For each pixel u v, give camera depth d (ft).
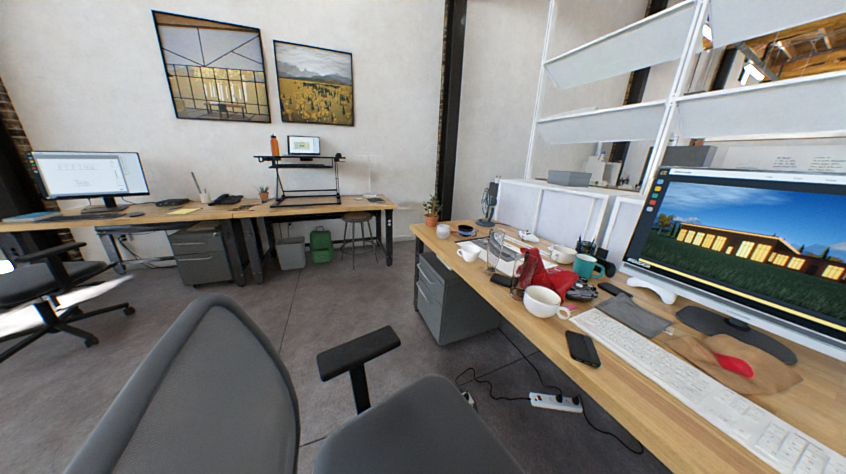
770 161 15.608
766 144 15.726
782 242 1.579
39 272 3.923
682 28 3.203
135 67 5.696
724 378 1.443
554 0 4.827
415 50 8.345
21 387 3.229
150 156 6.371
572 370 1.628
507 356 4.387
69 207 5.977
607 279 2.897
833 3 2.238
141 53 5.660
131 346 4.141
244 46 6.413
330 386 3.668
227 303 1.097
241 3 6.129
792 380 1.394
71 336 4.256
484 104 10.151
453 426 1.890
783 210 1.576
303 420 3.133
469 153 10.632
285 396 1.325
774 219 1.614
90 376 3.499
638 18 12.268
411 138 9.355
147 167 6.417
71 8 4.955
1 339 3.719
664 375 1.482
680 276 2.120
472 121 10.183
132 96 5.842
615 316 2.120
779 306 1.584
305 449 2.795
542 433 3.053
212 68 6.286
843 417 1.214
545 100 11.421
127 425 0.498
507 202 5.588
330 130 8.105
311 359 4.167
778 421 1.164
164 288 6.084
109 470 0.432
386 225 7.580
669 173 2.206
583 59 4.566
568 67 4.933
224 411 0.800
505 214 5.691
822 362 1.600
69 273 3.920
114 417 0.496
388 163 9.310
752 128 2.860
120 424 0.489
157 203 6.037
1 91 4.838
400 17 7.804
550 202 4.486
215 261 6.040
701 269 1.985
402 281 7.135
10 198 5.003
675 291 2.155
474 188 11.353
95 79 5.467
